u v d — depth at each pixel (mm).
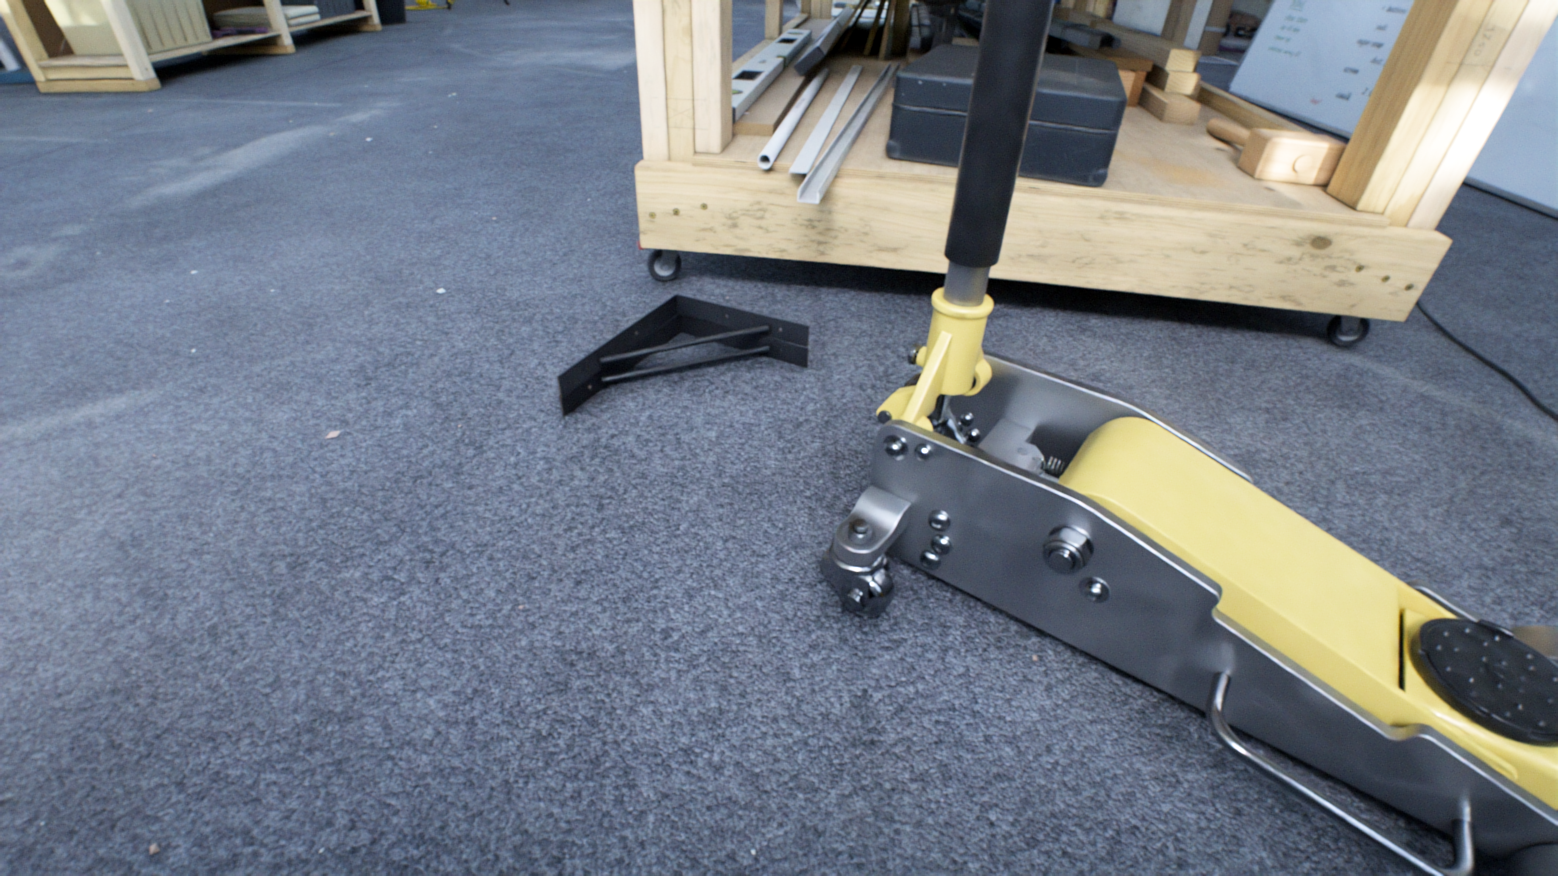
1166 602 478
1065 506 492
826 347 972
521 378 885
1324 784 481
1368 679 436
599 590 611
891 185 934
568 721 509
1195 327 1070
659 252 1099
